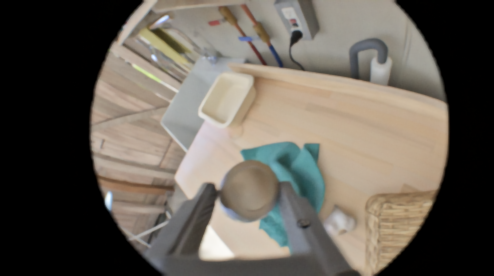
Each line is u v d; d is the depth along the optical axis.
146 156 1.775
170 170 2.079
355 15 0.320
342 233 0.294
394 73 0.411
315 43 0.476
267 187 0.129
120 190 1.517
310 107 0.478
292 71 0.498
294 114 0.497
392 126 0.351
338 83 0.408
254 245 0.411
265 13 0.454
